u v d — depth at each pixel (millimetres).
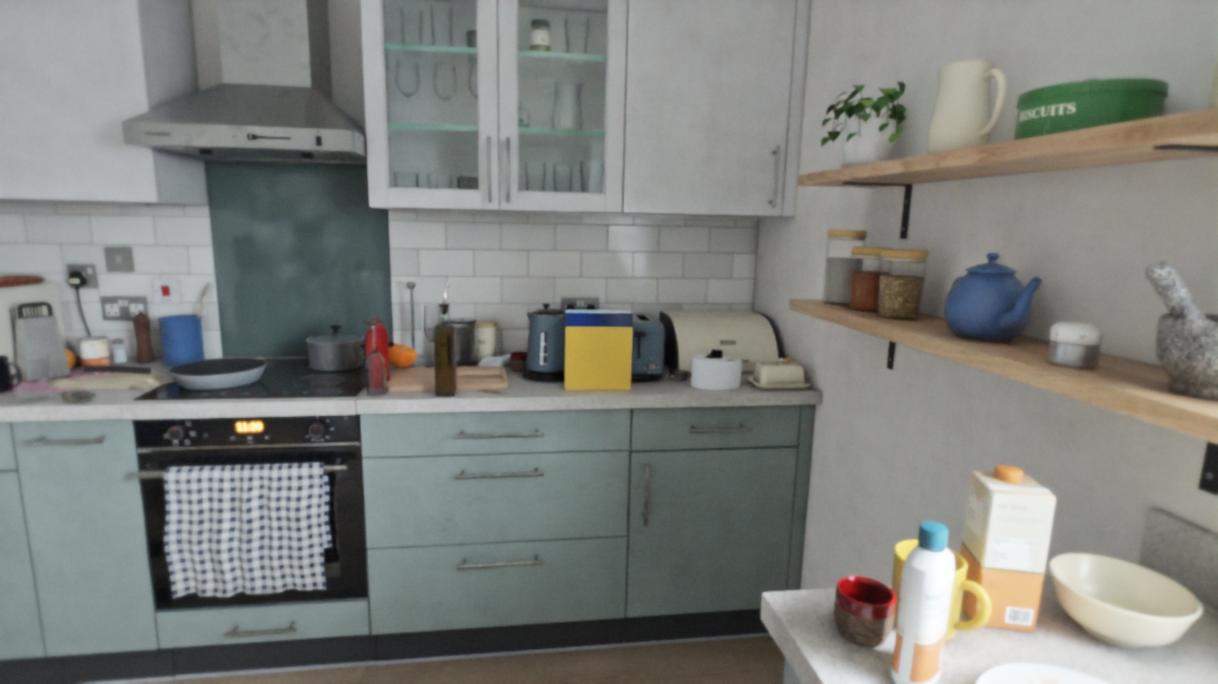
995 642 788
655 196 2081
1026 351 1042
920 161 1177
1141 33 977
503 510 1939
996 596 807
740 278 2508
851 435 1815
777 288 2311
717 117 2062
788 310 2221
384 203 1969
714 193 2106
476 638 2074
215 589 1793
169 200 1945
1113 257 1024
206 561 1777
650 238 2427
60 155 1824
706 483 2017
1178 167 924
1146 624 740
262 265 2256
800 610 846
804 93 2092
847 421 1836
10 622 1796
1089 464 1069
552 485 1946
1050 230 1143
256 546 1790
